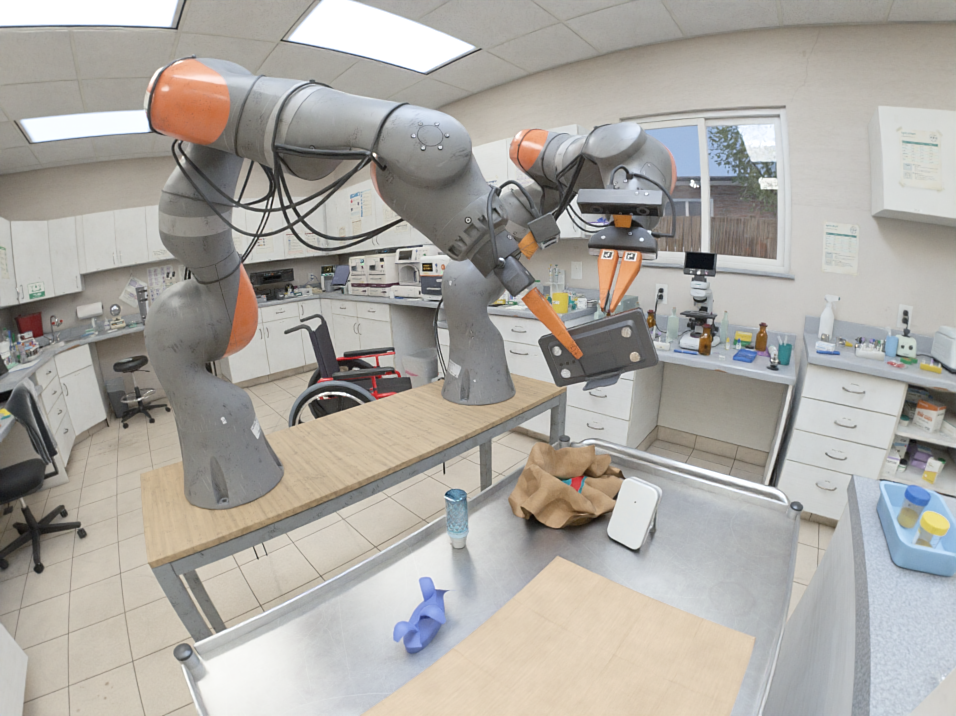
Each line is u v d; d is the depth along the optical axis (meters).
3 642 0.554
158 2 1.043
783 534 0.482
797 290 1.761
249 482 0.702
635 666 0.330
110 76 1.451
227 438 0.679
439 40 2.034
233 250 0.622
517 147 0.876
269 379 4.229
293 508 0.692
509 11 1.685
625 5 1.511
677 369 2.385
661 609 0.401
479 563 0.523
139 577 1.301
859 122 1.232
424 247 3.208
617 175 0.568
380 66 2.322
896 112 0.928
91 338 2.635
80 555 1.321
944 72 0.786
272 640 0.373
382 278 3.520
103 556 1.364
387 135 0.390
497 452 2.585
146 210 3.013
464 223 0.447
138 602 1.162
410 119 0.392
